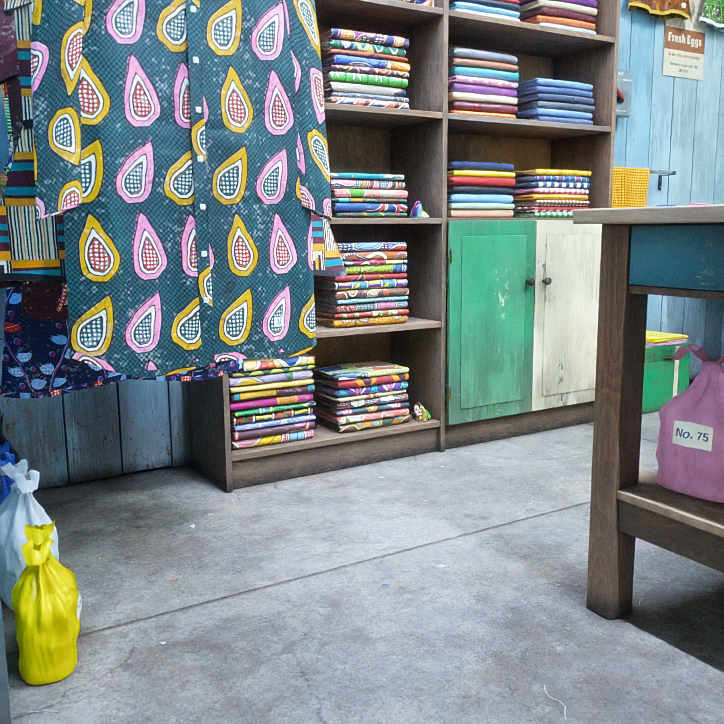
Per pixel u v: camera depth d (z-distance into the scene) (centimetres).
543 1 292.7
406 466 274.2
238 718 133.7
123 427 262.9
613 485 161.2
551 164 343.4
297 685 143.3
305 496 244.3
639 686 142.1
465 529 216.5
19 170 145.8
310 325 168.4
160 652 154.9
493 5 279.9
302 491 249.0
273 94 156.2
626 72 351.4
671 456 160.0
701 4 381.1
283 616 168.8
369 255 267.0
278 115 157.4
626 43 359.3
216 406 248.6
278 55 155.5
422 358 295.1
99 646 157.3
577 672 146.7
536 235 298.0
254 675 146.6
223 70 149.8
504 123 285.7
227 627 164.4
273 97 156.3
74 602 148.4
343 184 259.9
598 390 162.3
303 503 238.1
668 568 190.9
